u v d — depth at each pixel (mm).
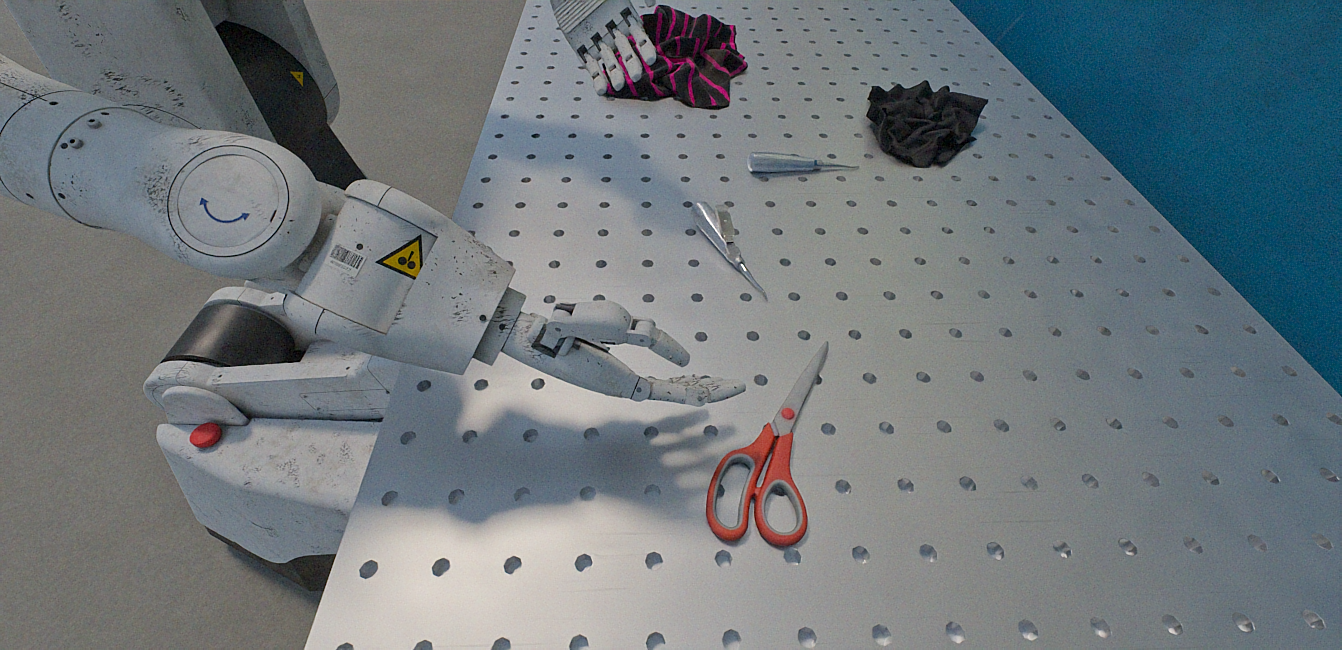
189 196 307
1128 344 530
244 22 591
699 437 456
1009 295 570
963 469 442
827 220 645
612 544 398
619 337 329
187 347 877
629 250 604
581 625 363
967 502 424
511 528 404
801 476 435
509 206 650
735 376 497
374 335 325
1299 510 425
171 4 446
